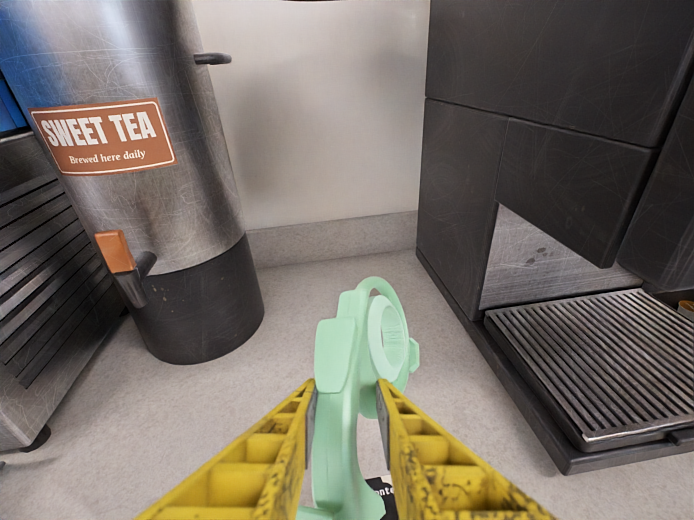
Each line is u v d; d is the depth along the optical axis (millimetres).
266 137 676
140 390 516
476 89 424
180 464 414
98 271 571
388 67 642
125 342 612
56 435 460
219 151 464
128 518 367
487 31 386
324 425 134
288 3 570
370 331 176
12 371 391
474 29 412
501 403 456
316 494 127
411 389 485
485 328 513
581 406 363
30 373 414
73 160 375
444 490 76
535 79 319
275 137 678
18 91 350
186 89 395
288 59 612
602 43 247
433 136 578
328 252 812
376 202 783
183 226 439
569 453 348
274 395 492
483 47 397
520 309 505
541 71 311
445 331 582
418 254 744
